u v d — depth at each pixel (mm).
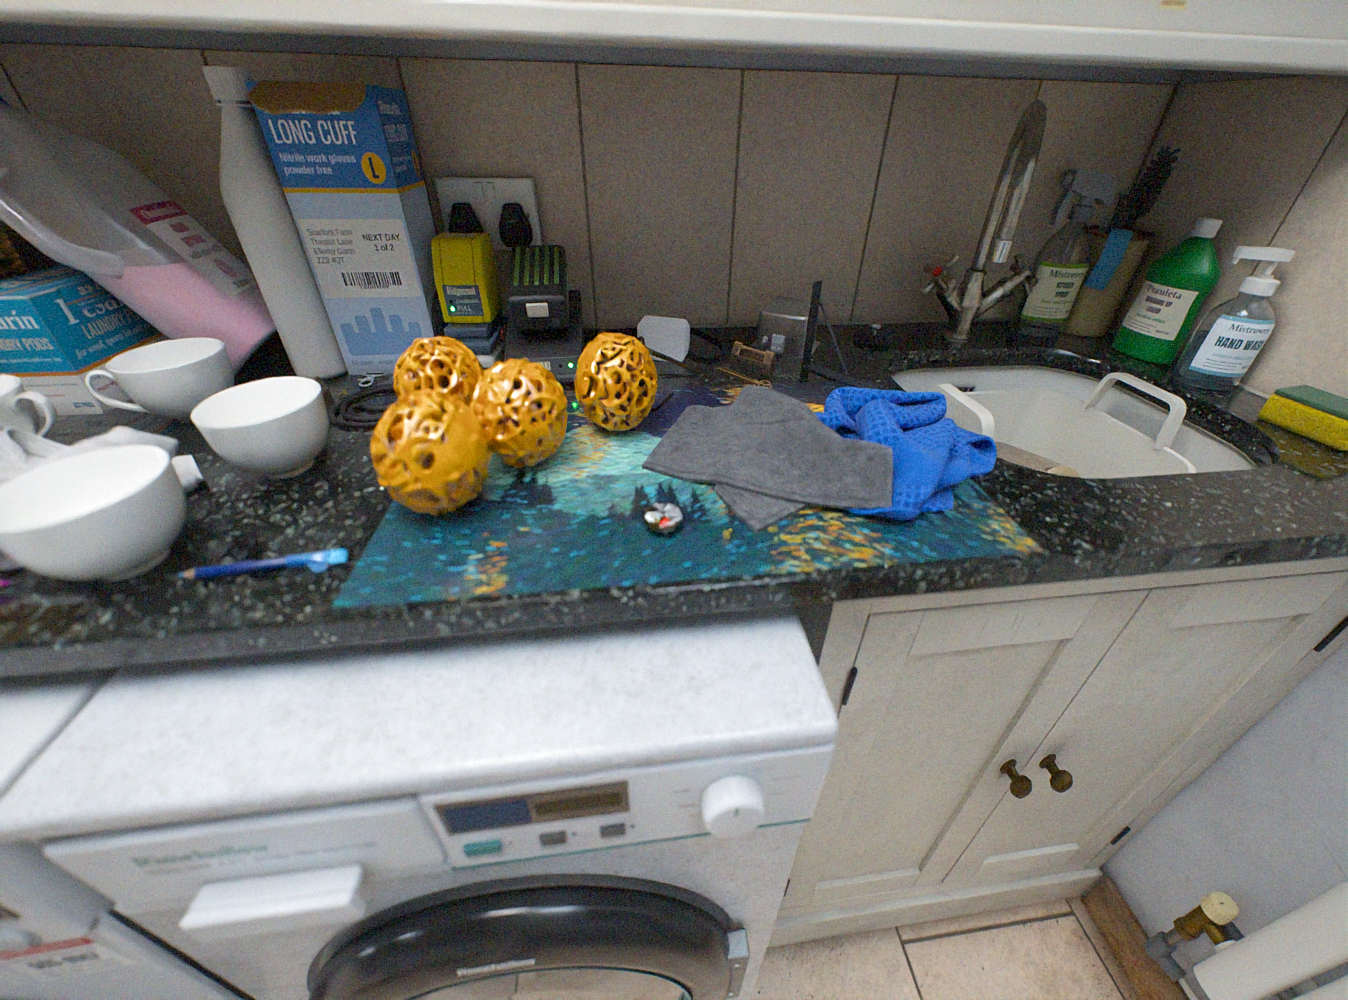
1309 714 666
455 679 384
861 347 820
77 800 312
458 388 508
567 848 405
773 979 917
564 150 725
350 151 565
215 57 629
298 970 482
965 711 617
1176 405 656
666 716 363
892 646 513
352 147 563
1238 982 670
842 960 940
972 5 443
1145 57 475
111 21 383
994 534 442
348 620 359
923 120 761
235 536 423
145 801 313
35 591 371
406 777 329
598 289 832
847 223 826
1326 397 597
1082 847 907
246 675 384
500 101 686
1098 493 497
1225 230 726
